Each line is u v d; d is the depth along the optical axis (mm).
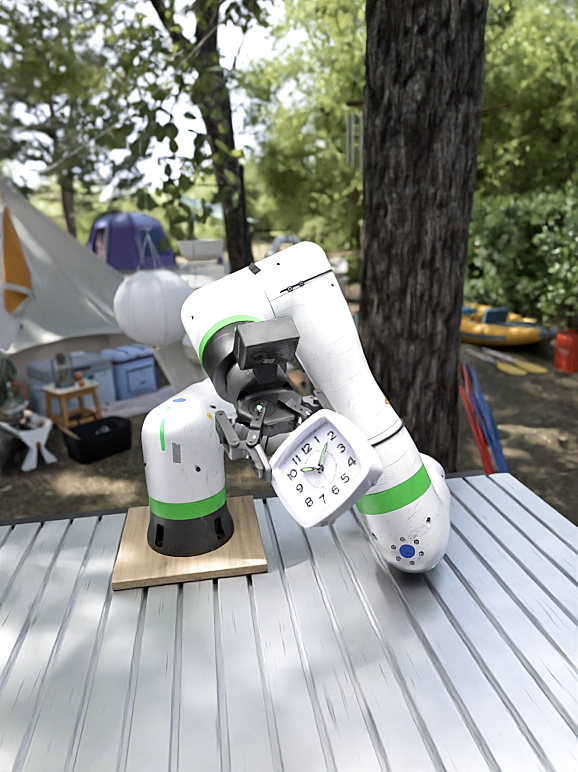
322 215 13237
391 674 708
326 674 712
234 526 1038
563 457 3445
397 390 2002
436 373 1977
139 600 867
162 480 924
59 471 3517
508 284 7842
